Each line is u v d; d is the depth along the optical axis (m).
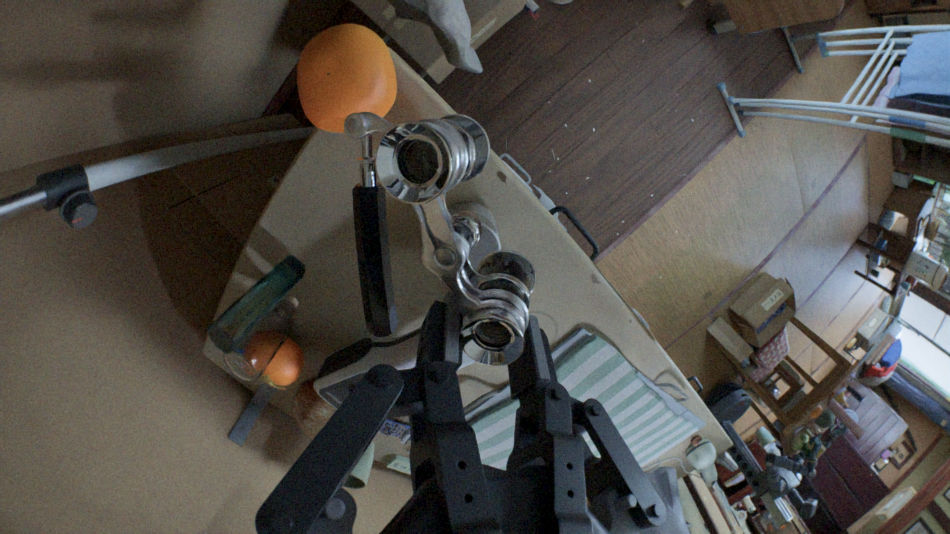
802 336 1.752
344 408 0.066
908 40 0.323
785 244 1.301
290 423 0.369
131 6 0.176
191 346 0.305
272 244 0.244
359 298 0.275
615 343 0.330
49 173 0.092
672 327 1.434
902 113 0.302
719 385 1.790
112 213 0.266
